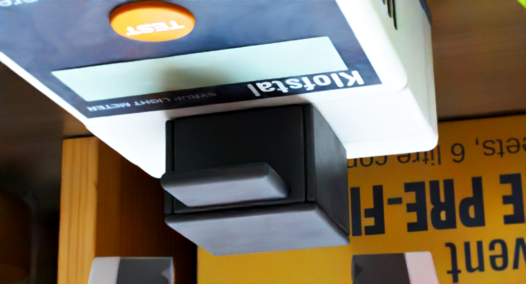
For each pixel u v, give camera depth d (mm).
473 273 529
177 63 334
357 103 369
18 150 585
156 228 624
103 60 332
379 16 321
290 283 548
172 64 334
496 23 452
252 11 303
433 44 470
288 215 359
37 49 324
